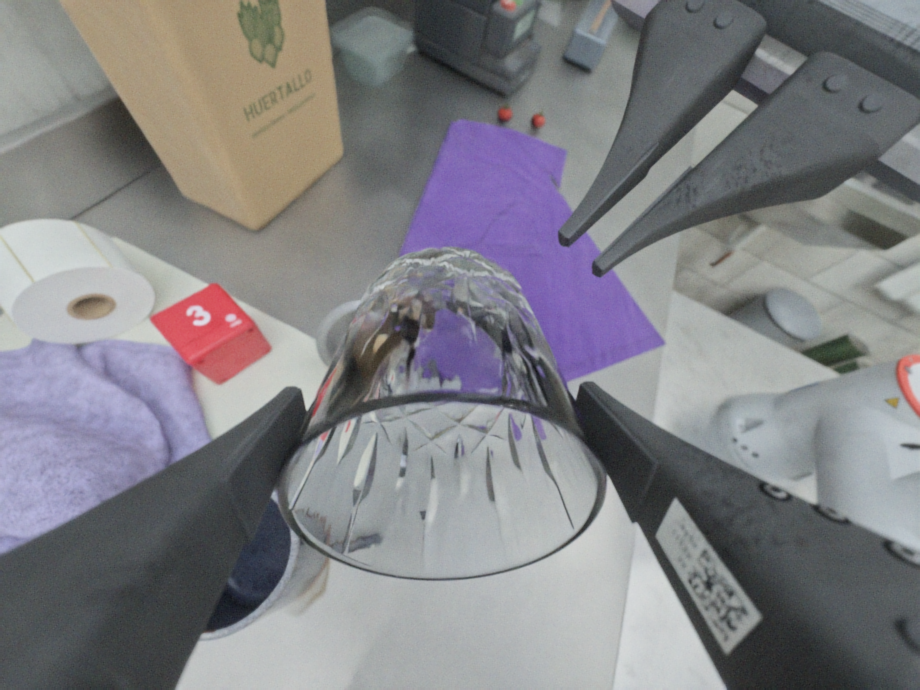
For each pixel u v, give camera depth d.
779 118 0.090
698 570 0.057
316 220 0.435
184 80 0.264
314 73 0.375
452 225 0.474
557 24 0.866
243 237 0.402
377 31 0.672
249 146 0.342
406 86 0.608
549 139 0.626
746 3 0.098
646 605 0.413
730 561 0.052
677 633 0.407
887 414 0.377
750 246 1.424
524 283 0.456
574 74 0.762
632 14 0.128
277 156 0.381
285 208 0.434
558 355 0.416
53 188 0.343
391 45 0.659
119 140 0.374
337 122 0.446
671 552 0.064
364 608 0.273
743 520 0.053
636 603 0.412
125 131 0.375
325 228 0.433
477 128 0.592
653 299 0.496
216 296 0.300
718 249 1.488
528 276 0.463
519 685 0.271
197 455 0.066
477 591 0.294
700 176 0.098
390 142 0.532
